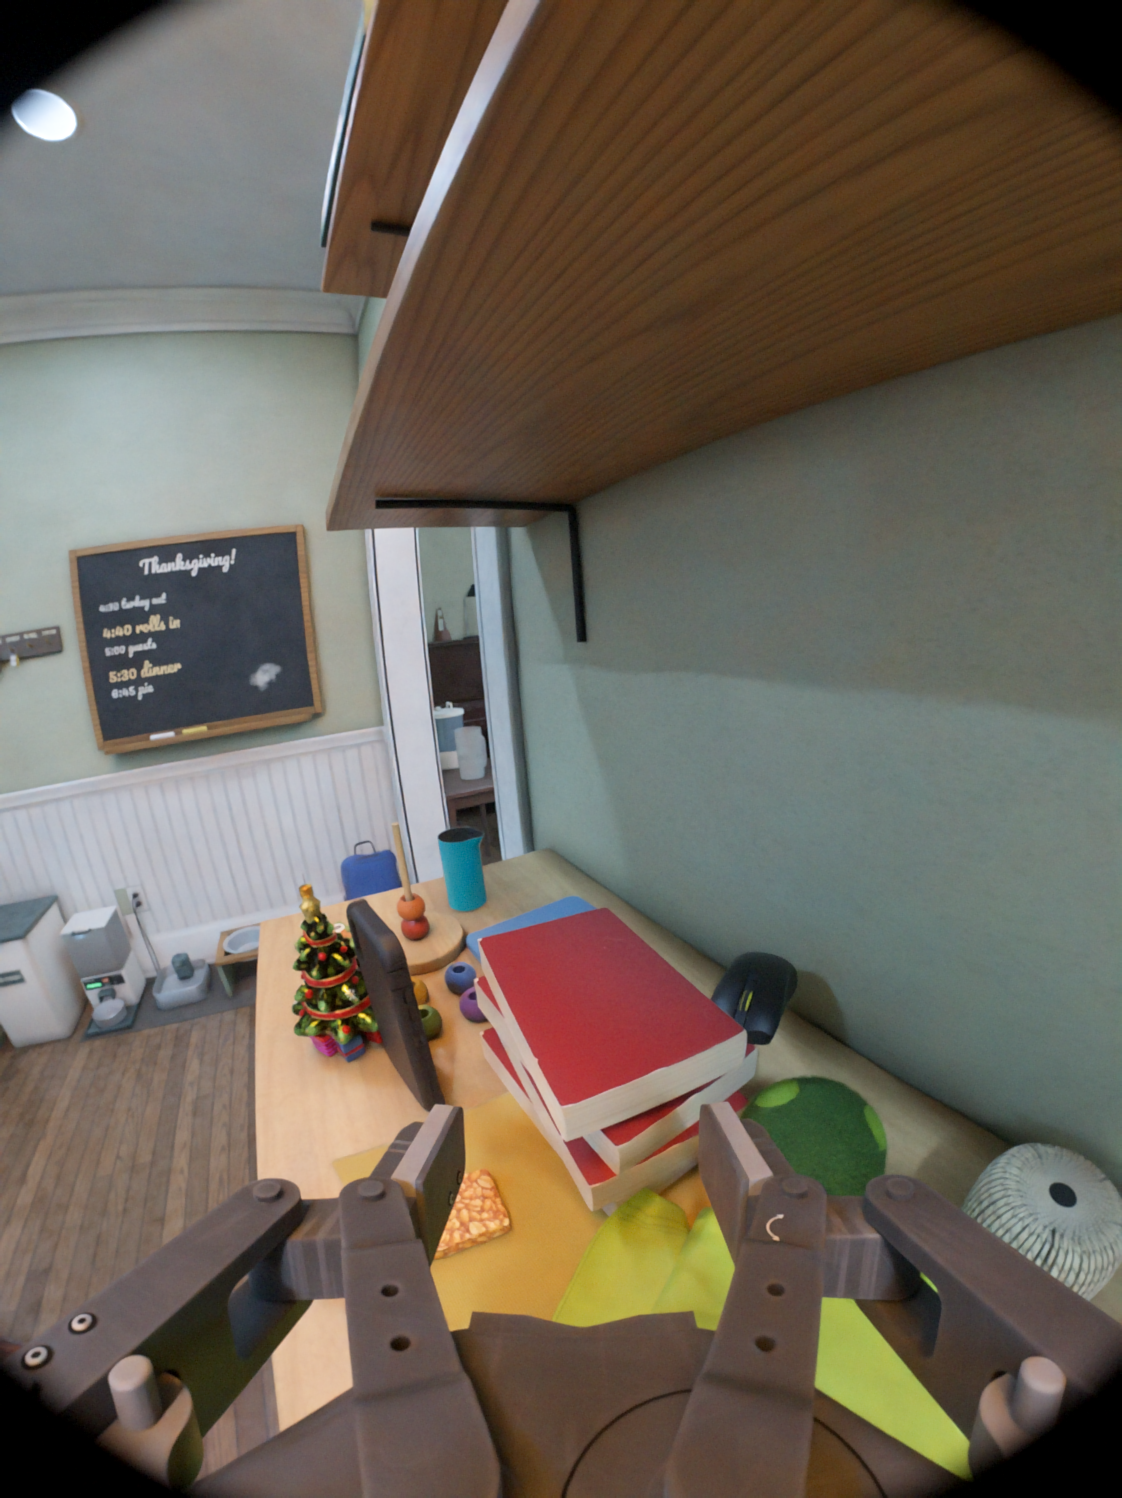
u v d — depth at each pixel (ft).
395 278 0.556
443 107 0.842
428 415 0.927
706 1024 0.830
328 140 2.797
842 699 1.041
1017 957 0.735
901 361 0.682
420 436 1.034
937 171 0.289
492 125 0.284
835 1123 0.655
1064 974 0.653
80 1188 2.545
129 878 5.329
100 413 4.274
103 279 3.542
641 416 1.018
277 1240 0.188
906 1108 0.874
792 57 0.209
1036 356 0.534
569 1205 0.788
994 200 0.303
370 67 0.688
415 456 1.159
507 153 0.318
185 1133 3.317
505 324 0.627
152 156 2.391
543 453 1.241
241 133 2.481
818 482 0.974
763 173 0.336
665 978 0.986
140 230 3.117
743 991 0.945
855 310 0.558
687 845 1.609
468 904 1.972
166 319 4.324
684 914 1.675
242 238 3.707
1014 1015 0.736
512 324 0.629
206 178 2.816
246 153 2.695
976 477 0.686
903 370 0.713
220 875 5.960
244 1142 3.342
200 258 3.794
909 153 0.277
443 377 0.773
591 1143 0.771
